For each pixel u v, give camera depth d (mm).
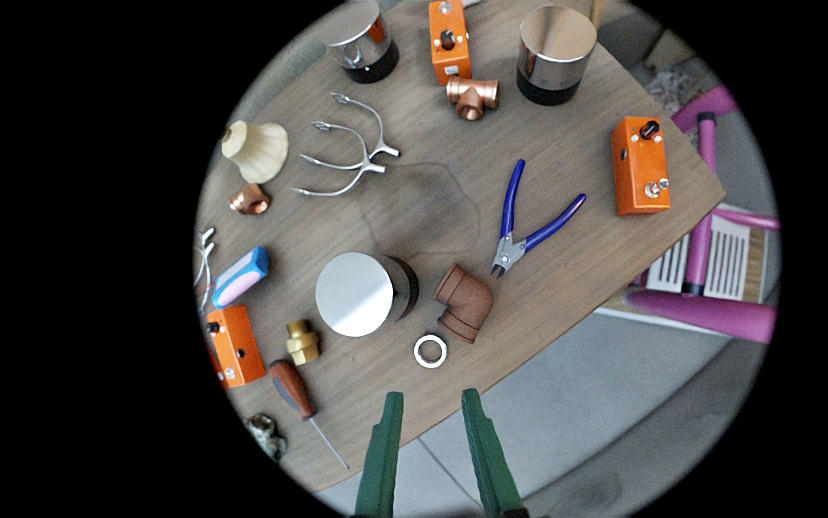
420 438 1069
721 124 1056
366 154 257
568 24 202
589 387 1042
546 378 1053
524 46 207
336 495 1075
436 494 1053
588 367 1046
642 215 253
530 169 266
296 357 243
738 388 779
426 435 1068
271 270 277
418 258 268
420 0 283
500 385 1062
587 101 266
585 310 258
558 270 261
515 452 1046
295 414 269
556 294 260
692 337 1027
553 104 264
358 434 264
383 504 90
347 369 267
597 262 259
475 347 262
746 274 841
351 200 275
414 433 261
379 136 276
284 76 290
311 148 281
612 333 1047
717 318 292
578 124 266
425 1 283
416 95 276
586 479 933
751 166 1040
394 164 274
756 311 250
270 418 269
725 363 937
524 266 262
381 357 266
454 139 272
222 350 240
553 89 239
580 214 262
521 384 1058
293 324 248
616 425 1028
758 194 1033
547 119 268
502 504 95
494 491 102
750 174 1039
